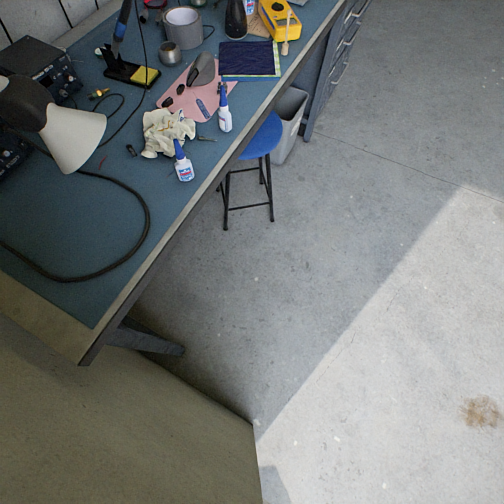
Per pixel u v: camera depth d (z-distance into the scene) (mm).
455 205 1592
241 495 470
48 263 528
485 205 1591
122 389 639
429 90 2015
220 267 1439
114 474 332
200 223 1552
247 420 1149
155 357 1255
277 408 1167
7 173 608
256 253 1471
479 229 1524
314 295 1372
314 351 1262
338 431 1131
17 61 639
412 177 1680
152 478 369
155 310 1346
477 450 1101
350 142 1804
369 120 1888
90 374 613
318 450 1104
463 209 1580
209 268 1437
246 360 1247
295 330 1301
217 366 1237
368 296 1369
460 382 1204
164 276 1419
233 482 501
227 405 1172
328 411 1161
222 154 642
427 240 1498
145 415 567
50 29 837
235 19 780
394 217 1560
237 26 795
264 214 1574
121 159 637
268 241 1501
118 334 602
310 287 1390
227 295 1375
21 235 554
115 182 603
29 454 285
